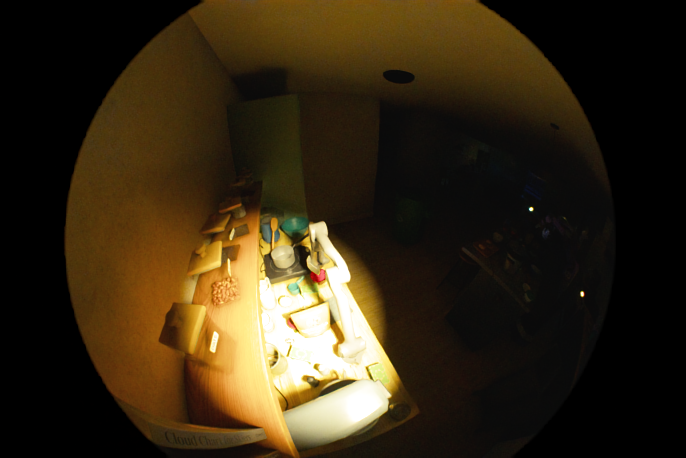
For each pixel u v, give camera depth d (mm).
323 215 3219
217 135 712
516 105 596
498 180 6229
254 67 751
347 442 343
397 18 247
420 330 1605
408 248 2783
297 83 1416
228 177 951
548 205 3590
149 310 167
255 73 877
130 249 147
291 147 1231
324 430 224
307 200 2922
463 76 662
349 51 693
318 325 724
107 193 73
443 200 4691
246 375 226
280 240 1439
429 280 2192
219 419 131
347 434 220
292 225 1561
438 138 3574
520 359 904
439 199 4733
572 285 458
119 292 95
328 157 2614
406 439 665
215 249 321
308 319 683
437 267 2392
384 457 535
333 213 3278
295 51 641
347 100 2126
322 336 777
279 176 1333
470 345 1290
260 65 747
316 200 2988
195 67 245
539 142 1023
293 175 1376
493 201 4665
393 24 307
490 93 708
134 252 159
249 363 248
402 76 999
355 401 293
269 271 1062
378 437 731
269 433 138
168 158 283
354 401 293
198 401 144
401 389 535
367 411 269
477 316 1236
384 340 1553
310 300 958
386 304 1923
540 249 1243
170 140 274
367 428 305
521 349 1005
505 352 1088
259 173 1248
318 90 1837
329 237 3045
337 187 2995
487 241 1330
